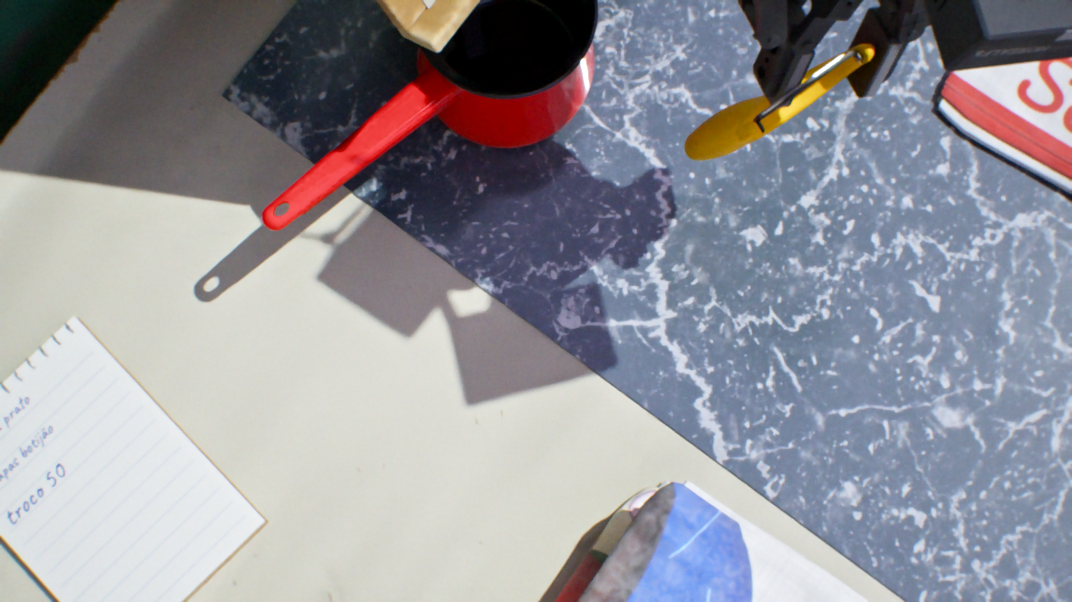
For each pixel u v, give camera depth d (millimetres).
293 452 1039
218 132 1075
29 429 1033
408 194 1067
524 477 1036
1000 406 1043
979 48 721
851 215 1065
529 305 1054
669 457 1039
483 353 1050
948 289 1057
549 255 1060
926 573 1025
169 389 1046
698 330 1052
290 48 1084
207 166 1071
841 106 1078
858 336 1051
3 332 1052
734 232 1063
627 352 1049
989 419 1042
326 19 1087
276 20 1089
